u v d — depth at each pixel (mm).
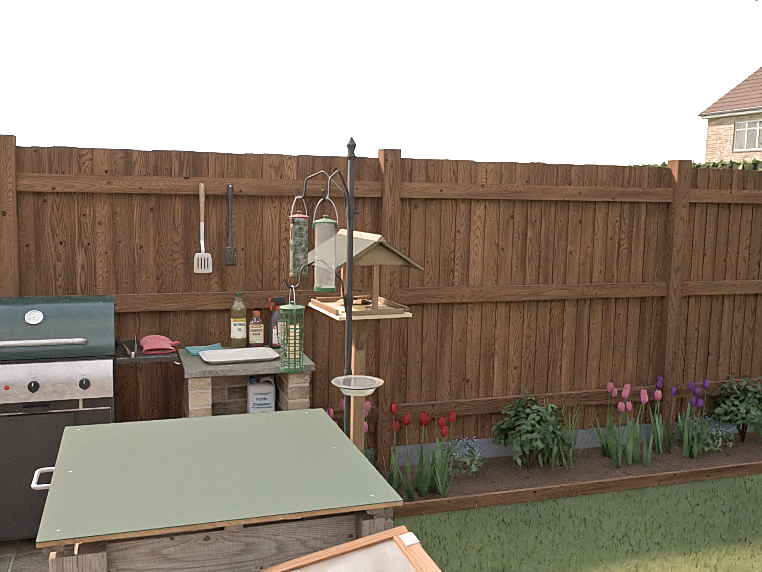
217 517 1779
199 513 1799
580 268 4852
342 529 1963
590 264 4879
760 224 5264
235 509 1825
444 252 4549
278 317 4075
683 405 5239
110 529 1706
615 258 4931
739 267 5246
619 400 5015
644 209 4956
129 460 2137
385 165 4289
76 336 3380
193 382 3611
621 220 4903
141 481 1987
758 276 5311
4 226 3724
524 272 4739
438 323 4590
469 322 4655
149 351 3589
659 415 5120
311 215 4275
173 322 4112
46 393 3320
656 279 5044
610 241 4899
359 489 1962
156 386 4117
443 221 4521
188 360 3776
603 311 4944
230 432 2398
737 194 5110
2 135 3673
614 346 5004
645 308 5047
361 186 4293
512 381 4801
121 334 4030
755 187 5204
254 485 1975
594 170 4804
